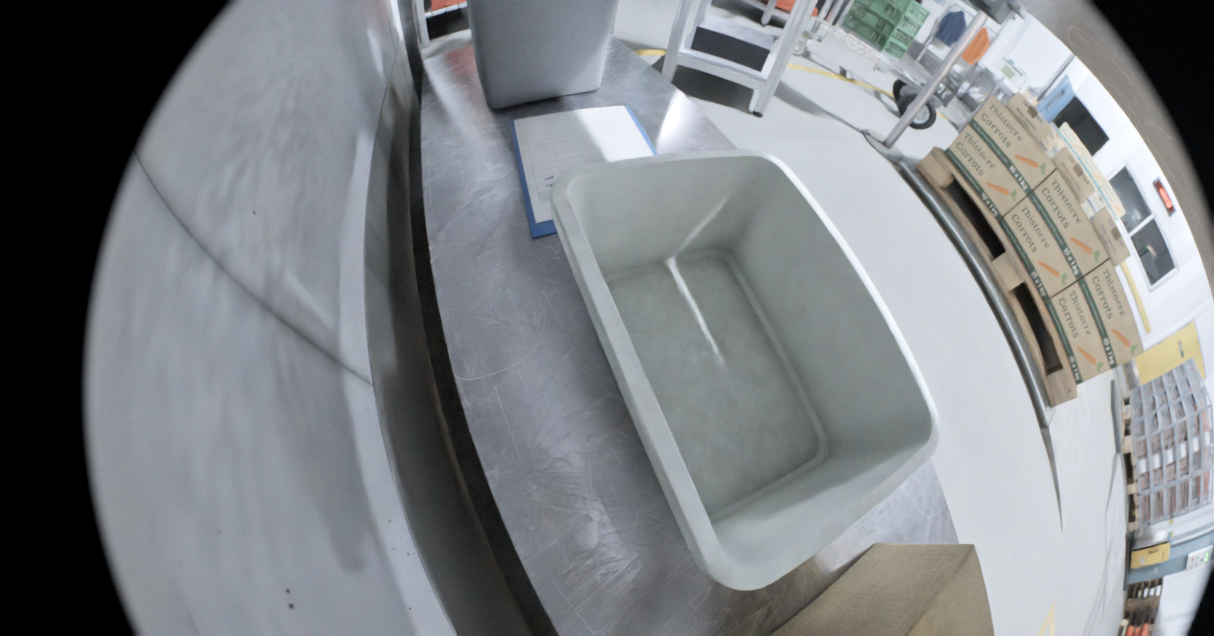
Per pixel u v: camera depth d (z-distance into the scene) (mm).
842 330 338
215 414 82
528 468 346
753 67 873
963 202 1151
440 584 288
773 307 423
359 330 313
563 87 523
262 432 124
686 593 335
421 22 799
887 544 360
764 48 791
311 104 177
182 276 52
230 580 59
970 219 1106
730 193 370
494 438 348
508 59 408
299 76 130
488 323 383
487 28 328
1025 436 830
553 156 478
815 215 314
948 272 959
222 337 94
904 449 274
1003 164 749
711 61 857
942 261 970
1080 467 919
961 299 931
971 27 433
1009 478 755
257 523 96
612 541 340
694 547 203
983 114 700
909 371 277
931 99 1231
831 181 950
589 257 247
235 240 102
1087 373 689
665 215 365
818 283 346
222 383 92
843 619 280
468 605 322
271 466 125
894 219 969
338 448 214
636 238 382
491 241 417
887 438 313
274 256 156
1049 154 1548
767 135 967
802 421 413
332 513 175
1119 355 512
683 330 420
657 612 324
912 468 245
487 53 378
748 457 387
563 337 395
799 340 401
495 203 437
